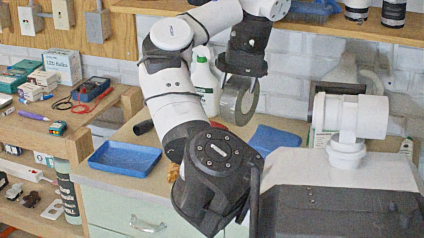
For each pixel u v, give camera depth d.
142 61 0.922
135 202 1.431
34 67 1.956
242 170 0.763
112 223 1.512
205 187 0.766
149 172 1.440
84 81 1.954
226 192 0.736
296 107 1.707
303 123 1.692
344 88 0.780
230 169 0.751
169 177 1.389
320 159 0.819
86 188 1.488
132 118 1.744
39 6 1.895
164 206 1.364
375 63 1.539
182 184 0.801
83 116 1.697
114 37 1.838
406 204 0.683
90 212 1.530
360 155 0.776
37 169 2.078
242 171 0.763
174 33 0.932
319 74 1.624
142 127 1.619
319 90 0.805
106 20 1.785
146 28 1.795
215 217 0.782
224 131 0.797
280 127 1.671
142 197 1.379
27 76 1.874
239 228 1.325
